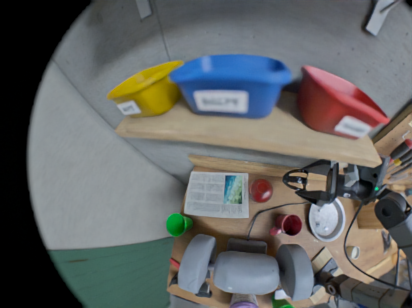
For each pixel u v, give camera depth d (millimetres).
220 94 84
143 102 96
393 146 187
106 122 275
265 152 379
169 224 295
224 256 226
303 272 162
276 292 195
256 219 410
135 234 440
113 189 339
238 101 89
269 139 110
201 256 186
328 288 175
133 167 485
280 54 124
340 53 95
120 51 83
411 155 134
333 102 79
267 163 450
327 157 119
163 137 122
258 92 87
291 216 383
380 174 131
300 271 165
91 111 187
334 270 253
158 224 692
